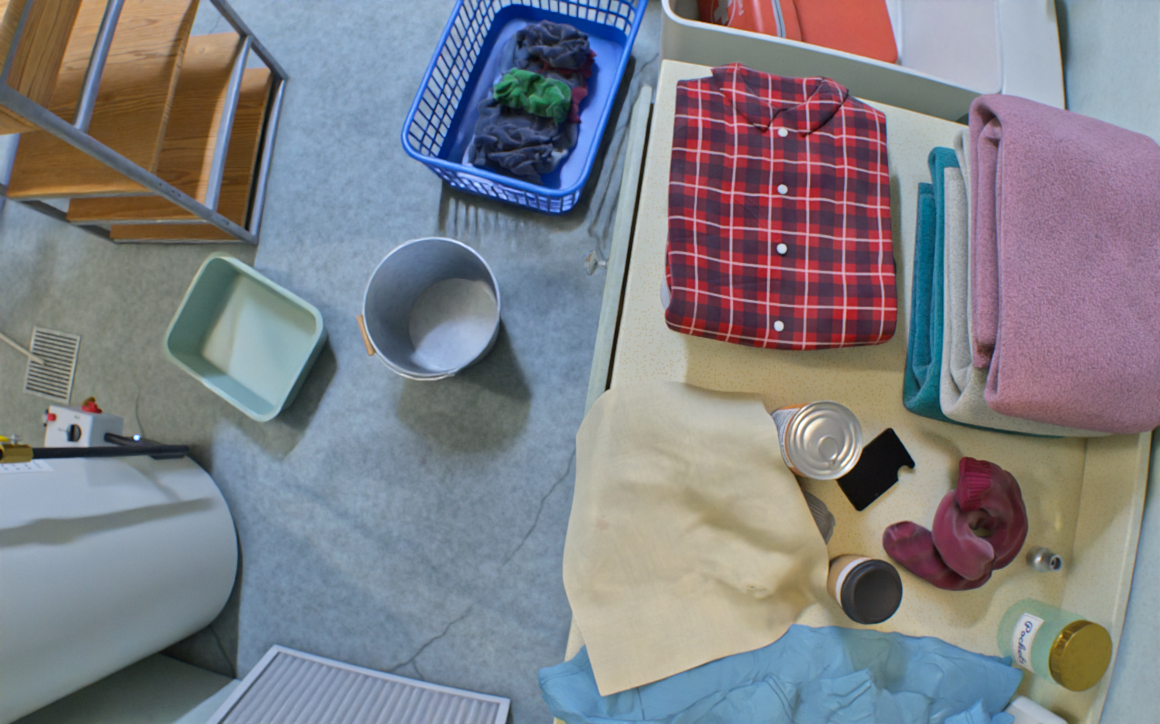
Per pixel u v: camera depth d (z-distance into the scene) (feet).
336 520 5.288
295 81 5.672
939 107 2.882
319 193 5.558
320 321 5.048
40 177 4.006
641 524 2.355
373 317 4.735
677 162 2.252
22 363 5.461
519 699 5.127
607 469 2.367
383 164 5.573
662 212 2.468
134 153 4.002
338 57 5.687
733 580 2.243
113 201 4.724
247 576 5.248
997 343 1.842
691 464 2.229
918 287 2.362
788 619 2.259
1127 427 1.830
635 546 2.348
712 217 2.240
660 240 2.458
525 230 5.494
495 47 5.652
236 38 4.842
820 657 2.216
